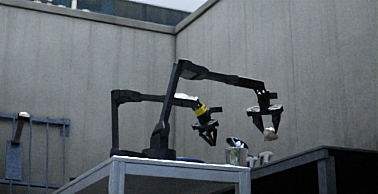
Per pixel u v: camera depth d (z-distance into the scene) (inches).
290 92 138.71
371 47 117.64
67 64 182.97
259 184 106.25
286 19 145.49
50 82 179.01
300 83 135.98
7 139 168.46
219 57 171.51
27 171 167.44
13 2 182.44
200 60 181.52
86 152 175.72
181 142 182.80
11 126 170.15
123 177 82.50
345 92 122.00
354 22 123.46
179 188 102.07
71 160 173.23
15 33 180.15
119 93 116.79
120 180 82.21
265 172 92.56
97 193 108.10
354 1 124.62
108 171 84.23
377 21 117.44
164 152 93.20
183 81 189.16
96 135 178.65
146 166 84.25
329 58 128.52
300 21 140.28
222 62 169.46
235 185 89.13
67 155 173.31
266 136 107.09
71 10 188.75
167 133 95.06
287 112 138.30
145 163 84.30
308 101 132.20
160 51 196.40
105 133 179.91
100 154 177.09
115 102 116.89
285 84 141.02
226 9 172.93
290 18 144.10
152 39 196.83
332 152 83.89
